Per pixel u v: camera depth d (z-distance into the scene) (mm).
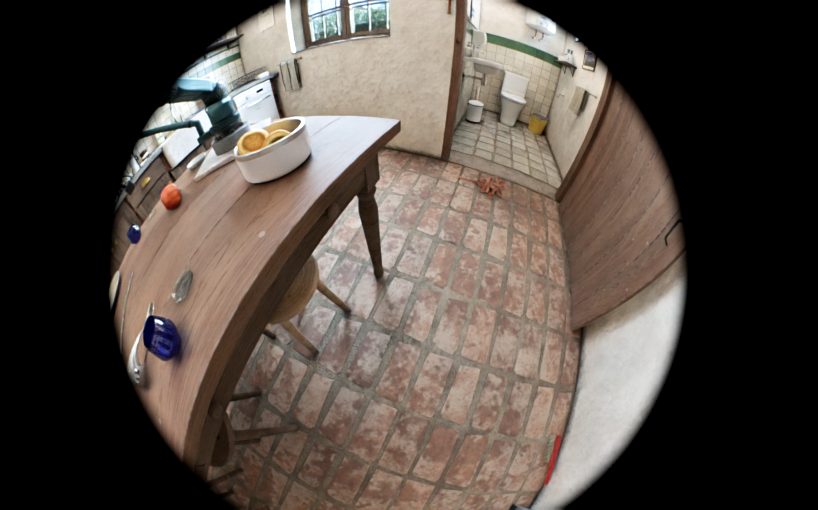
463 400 788
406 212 1343
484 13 1171
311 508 475
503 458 619
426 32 791
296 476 575
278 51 1041
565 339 892
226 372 263
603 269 742
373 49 1000
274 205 312
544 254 1174
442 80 1095
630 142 459
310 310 1013
